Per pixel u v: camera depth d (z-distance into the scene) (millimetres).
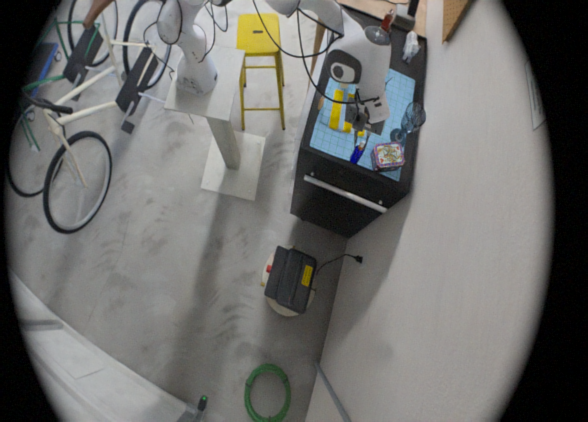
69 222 1883
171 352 1684
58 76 1715
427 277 683
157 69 2199
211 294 1774
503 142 488
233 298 1769
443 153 764
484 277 462
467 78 699
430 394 521
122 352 1676
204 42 996
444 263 619
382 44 586
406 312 747
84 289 1769
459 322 501
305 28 2299
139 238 1859
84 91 2162
